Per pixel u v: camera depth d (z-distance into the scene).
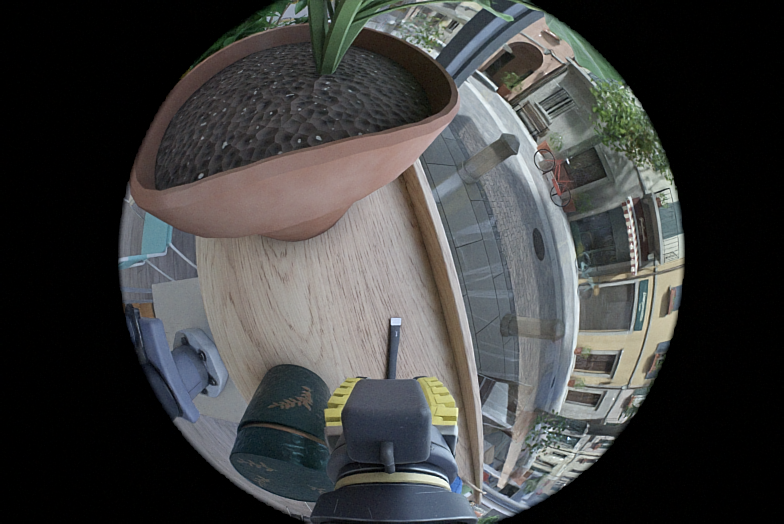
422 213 0.204
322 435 0.061
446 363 0.206
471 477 0.184
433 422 0.056
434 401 0.079
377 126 0.057
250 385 0.102
